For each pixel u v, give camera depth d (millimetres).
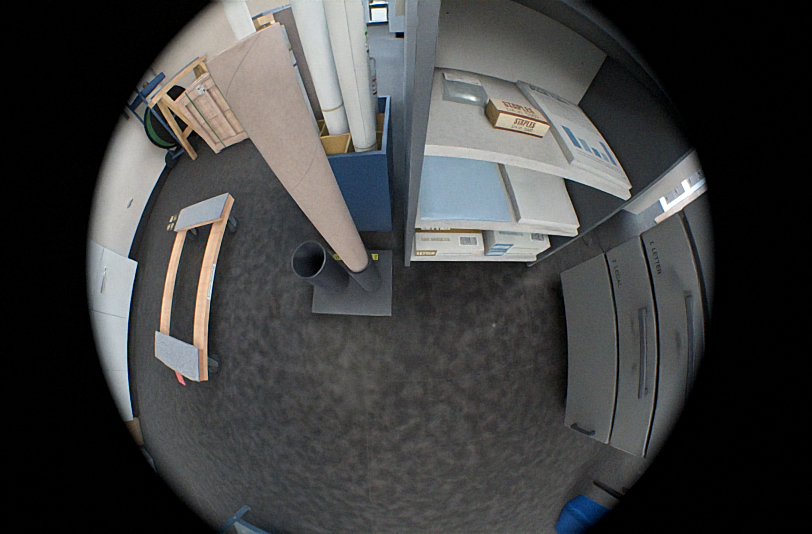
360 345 604
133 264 547
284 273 675
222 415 482
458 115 241
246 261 690
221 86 57
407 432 515
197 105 556
